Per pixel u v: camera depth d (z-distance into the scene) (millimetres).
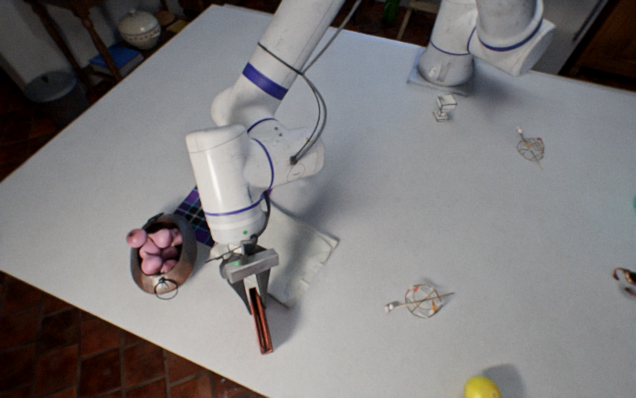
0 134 2035
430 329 718
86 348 1351
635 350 698
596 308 747
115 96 1145
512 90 1186
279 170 592
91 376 1293
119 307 737
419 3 2431
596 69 2318
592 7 1931
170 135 1041
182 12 2807
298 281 766
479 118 1101
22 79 1911
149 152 1000
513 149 1023
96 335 1380
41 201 895
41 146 1978
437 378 664
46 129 2059
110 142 1022
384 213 885
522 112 1120
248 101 651
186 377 1299
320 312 736
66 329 1392
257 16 1461
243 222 560
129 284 767
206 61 1267
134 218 868
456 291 766
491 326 723
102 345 1358
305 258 799
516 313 739
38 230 845
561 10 1999
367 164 982
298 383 657
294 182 941
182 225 776
